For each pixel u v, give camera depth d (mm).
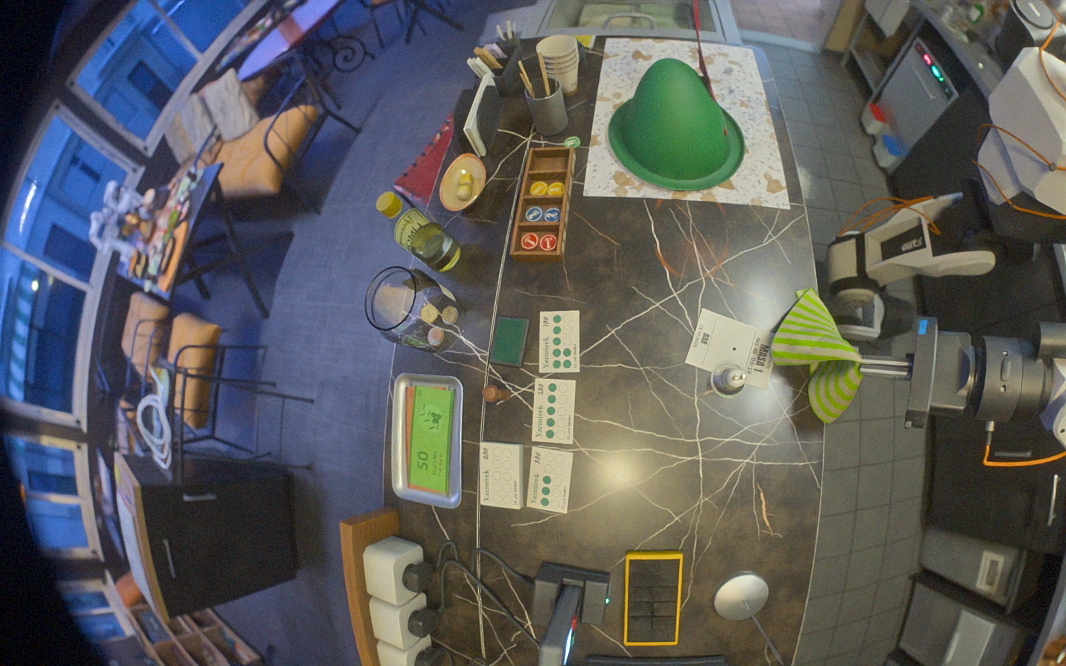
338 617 995
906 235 683
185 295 1551
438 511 414
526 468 434
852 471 1228
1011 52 271
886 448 1245
